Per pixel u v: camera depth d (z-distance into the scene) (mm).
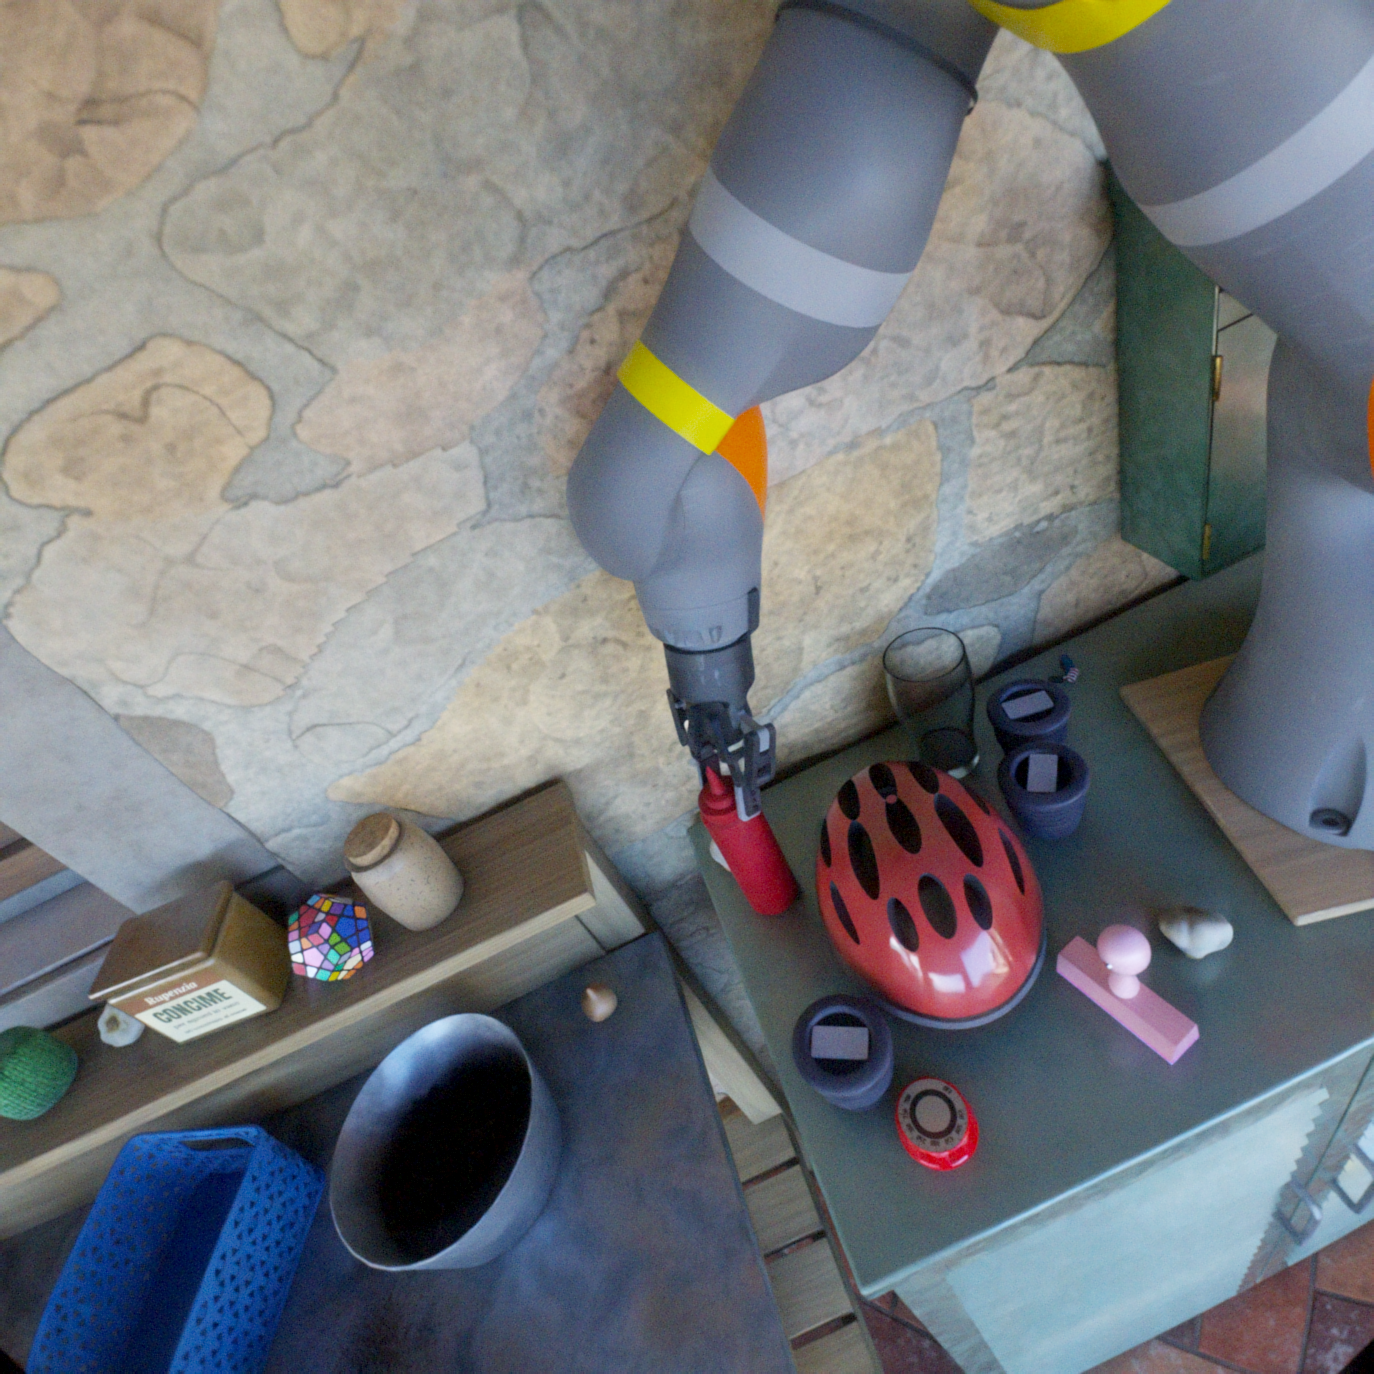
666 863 963
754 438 555
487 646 733
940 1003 587
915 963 591
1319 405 472
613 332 603
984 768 819
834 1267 1086
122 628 628
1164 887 661
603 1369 612
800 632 818
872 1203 571
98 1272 753
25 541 580
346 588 660
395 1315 696
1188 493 723
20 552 583
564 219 555
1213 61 314
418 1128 793
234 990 697
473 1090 815
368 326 558
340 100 487
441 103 499
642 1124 745
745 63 531
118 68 449
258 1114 902
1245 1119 572
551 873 731
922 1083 596
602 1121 761
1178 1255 779
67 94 448
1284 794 637
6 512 566
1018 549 837
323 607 664
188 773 717
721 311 435
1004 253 648
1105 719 808
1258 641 632
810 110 374
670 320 457
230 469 588
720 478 532
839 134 372
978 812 655
